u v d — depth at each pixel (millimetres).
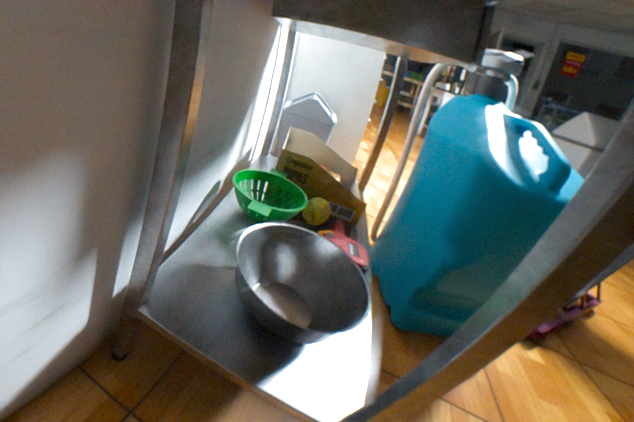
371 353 401
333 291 370
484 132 310
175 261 536
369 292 291
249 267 468
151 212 368
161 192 348
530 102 1593
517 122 253
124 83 299
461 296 306
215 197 777
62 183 282
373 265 644
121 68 287
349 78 1129
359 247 461
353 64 1094
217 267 513
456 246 329
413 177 549
